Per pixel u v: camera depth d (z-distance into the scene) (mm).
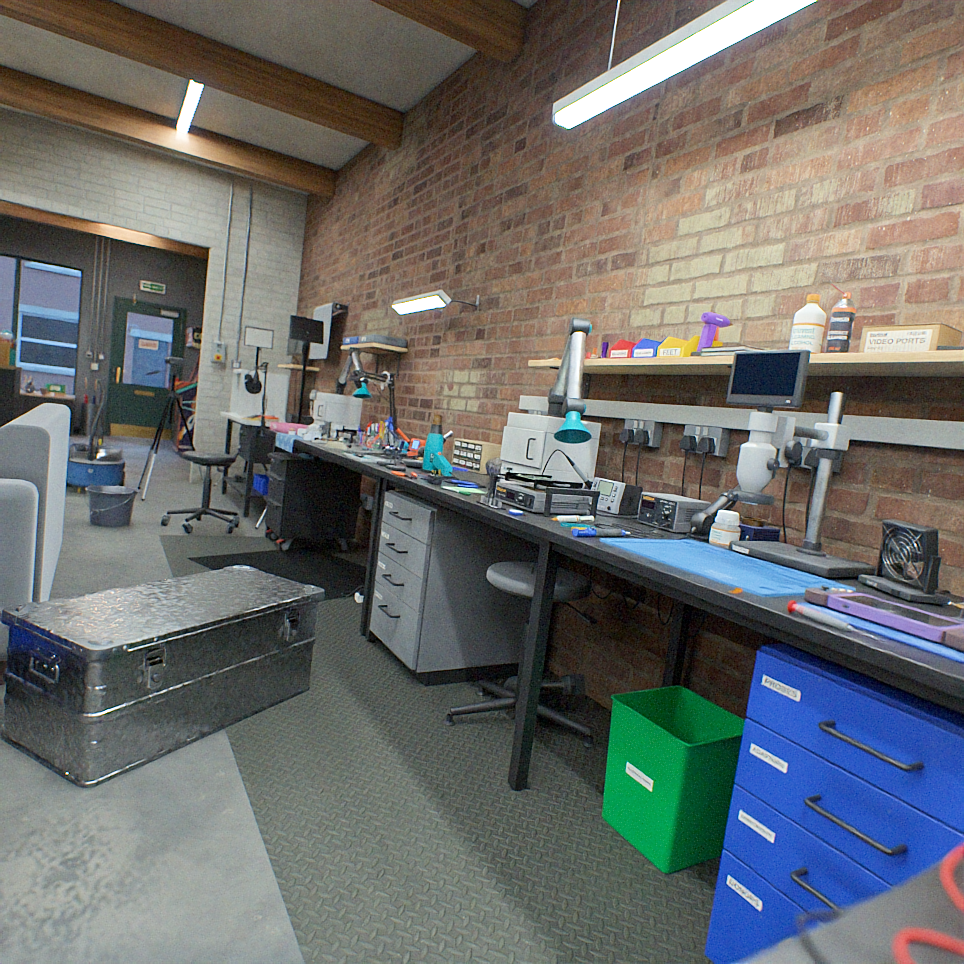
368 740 1945
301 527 4117
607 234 2550
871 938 351
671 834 1499
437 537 2307
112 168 5700
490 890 1389
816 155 1808
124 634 1625
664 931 1336
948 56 1531
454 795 1720
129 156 5749
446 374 3667
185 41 3745
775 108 1929
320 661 2484
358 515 4741
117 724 1598
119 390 10060
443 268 3785
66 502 4786
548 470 2272
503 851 1521
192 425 8708
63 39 4036
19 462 2012
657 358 1979
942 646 960
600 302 2559
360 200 5133
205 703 1836
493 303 3269
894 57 1639
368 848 1472
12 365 7092
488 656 2496
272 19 3529
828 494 1561
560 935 1291
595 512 1921
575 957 1241
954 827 873
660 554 1449
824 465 1551
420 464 2835
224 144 5254
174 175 5941
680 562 1382
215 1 3431
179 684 1745
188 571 3439
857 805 983
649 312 2325
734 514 1676
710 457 2055
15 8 3354
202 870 1342
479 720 2166
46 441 2040
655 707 1768
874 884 955
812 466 1695
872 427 1592
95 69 4384
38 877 1269
